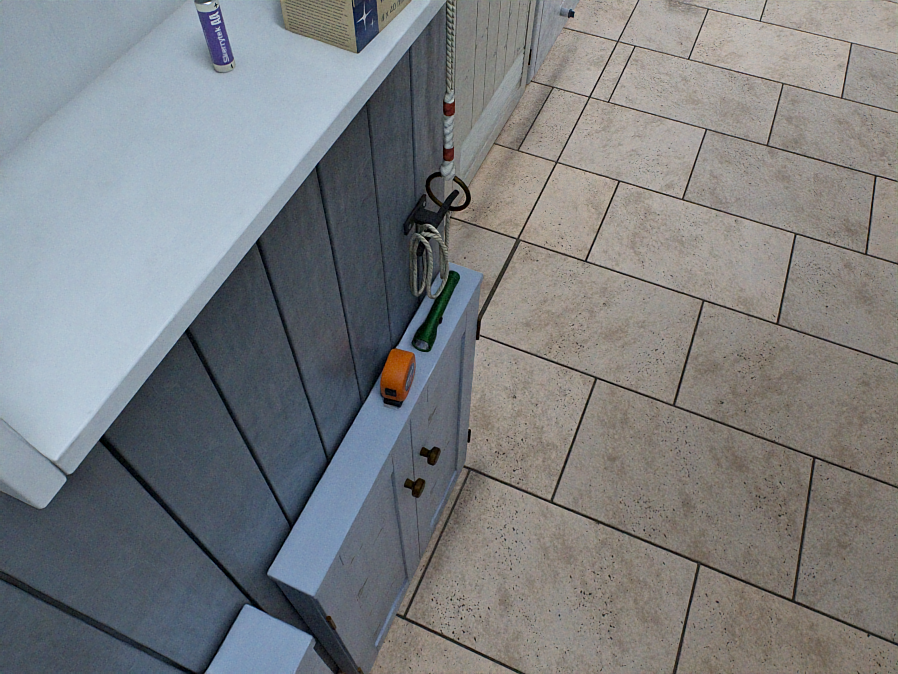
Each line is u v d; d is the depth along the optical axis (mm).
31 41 407
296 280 673
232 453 673
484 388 1929
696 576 1651
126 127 433
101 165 413
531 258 2198
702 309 2094
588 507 1740
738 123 2581
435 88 847
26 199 397
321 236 691
